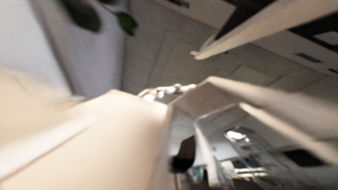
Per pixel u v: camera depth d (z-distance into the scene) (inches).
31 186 6.89
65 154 9.31
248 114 175.19
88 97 106.42
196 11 80.59
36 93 4.77
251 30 8.97
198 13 82.26
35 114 4.46
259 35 9.29
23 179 7.06
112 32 91.63
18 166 4.28
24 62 56.02
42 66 64.45
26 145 4.21
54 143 5.41
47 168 8.01
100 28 24.15
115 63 120.70
